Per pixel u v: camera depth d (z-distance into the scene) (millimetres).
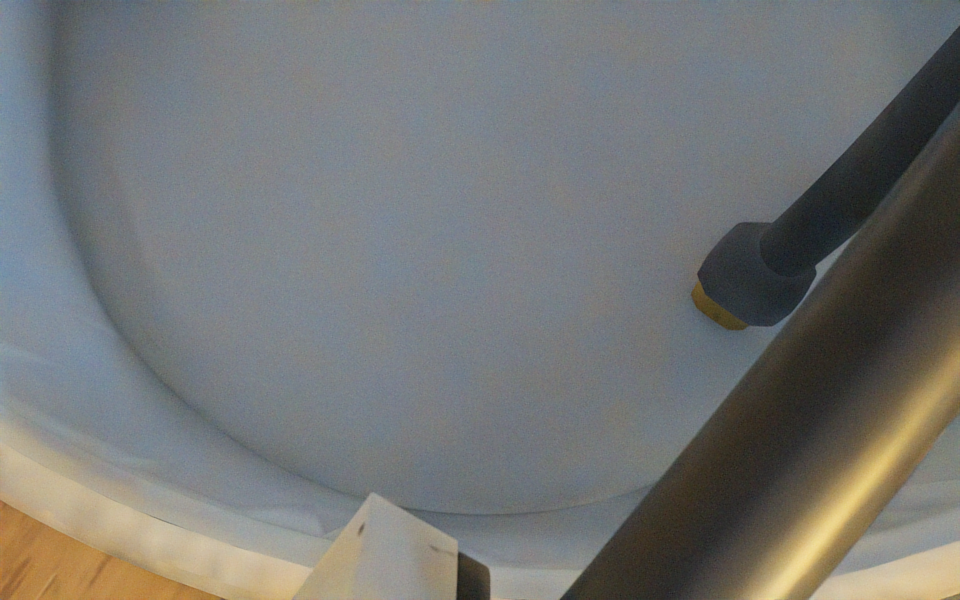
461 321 242
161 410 203
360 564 70
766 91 246
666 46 247
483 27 248
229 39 248
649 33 247
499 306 242
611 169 244
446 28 248
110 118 247
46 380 156
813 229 190
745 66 246
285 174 245
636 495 222
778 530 63
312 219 244
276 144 246
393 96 246
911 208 65
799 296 214
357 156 245
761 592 64
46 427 125
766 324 223
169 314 242
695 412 239
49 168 236
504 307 242
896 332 63
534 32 248
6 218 207
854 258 65
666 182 244
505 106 246
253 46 248
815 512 63
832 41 246
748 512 63
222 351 242
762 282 211
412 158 245
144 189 245
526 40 247
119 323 237
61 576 247
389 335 241
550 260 243
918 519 121
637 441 239
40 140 235
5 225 204
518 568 121
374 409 240
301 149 246
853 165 173
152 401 206
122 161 246
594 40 247
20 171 222
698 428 238
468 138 245
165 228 244
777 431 63
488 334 241
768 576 63
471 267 243
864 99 244
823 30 247
